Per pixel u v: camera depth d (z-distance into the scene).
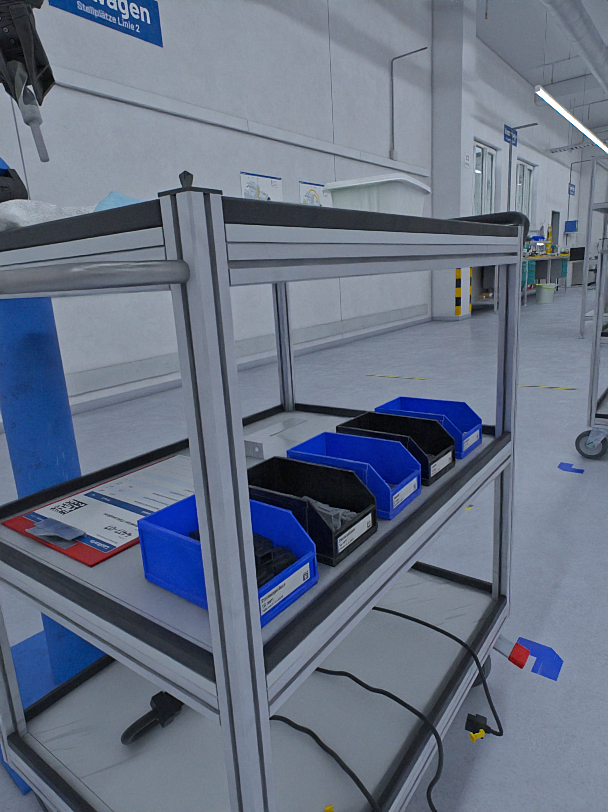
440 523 0.730
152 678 0.498
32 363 1.020
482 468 0.858
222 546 0.391
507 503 1.012
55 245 0.433
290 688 0.472
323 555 0.601
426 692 0.853
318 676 0.900
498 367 0.964
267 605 0.509
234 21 4.639
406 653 0.941
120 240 0.382
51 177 3.495
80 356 3.766
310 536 0.608
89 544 0.680
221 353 0.375
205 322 0.352
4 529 0.751
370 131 6.562
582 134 16.035
